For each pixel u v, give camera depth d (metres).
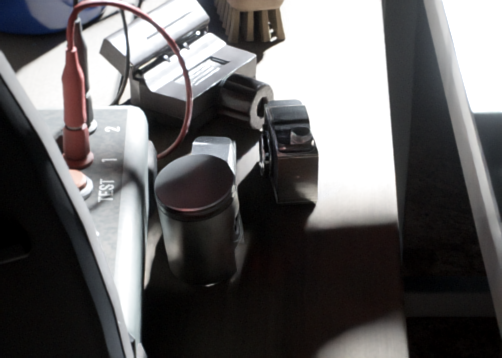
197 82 0.855
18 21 0.942
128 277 0.643
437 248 1.889
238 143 0.845
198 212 0.703
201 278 0.728
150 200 0.769
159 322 0.707
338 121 0.867
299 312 0.715
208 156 0.729
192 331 0.702
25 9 0.938
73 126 0.702
